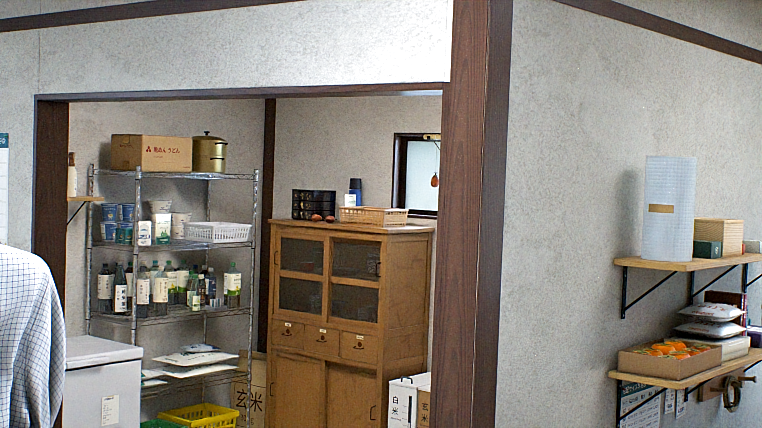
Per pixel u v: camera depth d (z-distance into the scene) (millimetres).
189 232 6233
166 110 6039
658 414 3237
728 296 3379
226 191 6451
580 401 2820
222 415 5986
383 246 5497
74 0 3390
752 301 3880
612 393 2975
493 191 2398
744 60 3659
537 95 2539
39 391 1578
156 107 5980
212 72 2955
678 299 3317
